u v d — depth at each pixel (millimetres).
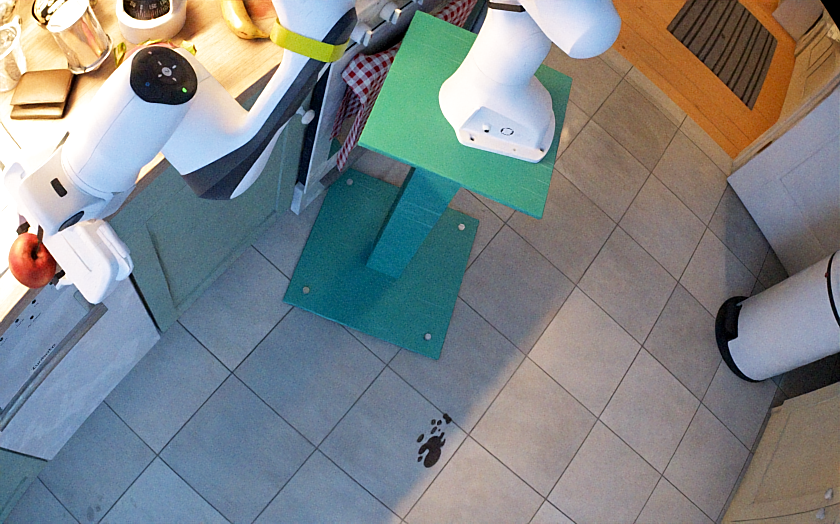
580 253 2043
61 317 952
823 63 2304
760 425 2019
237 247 1602
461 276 1897
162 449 1546
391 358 1778
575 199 2108
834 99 1674
